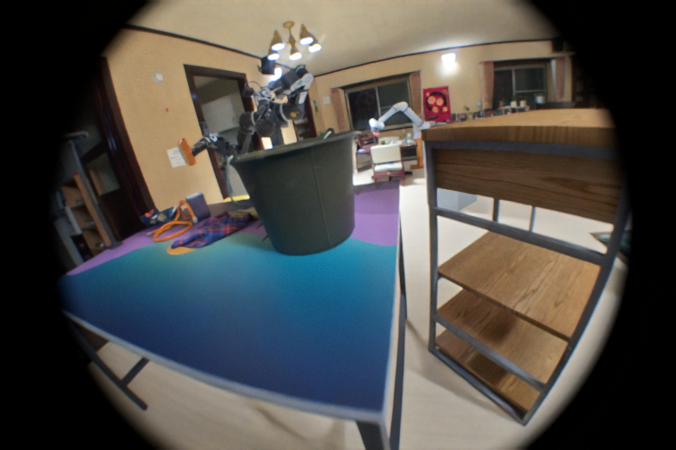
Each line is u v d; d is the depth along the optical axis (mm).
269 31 2499
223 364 280
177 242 730
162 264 620
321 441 739
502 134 448
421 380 898
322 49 3592
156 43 1720
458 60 4455
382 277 399
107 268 673
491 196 559
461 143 557
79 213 2266
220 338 326
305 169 423
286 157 401
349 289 386
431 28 3204
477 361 851
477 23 3020
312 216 471
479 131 491
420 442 675
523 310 580
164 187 1916
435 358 978
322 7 2175
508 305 612
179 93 2031
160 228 951
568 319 503
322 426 794
